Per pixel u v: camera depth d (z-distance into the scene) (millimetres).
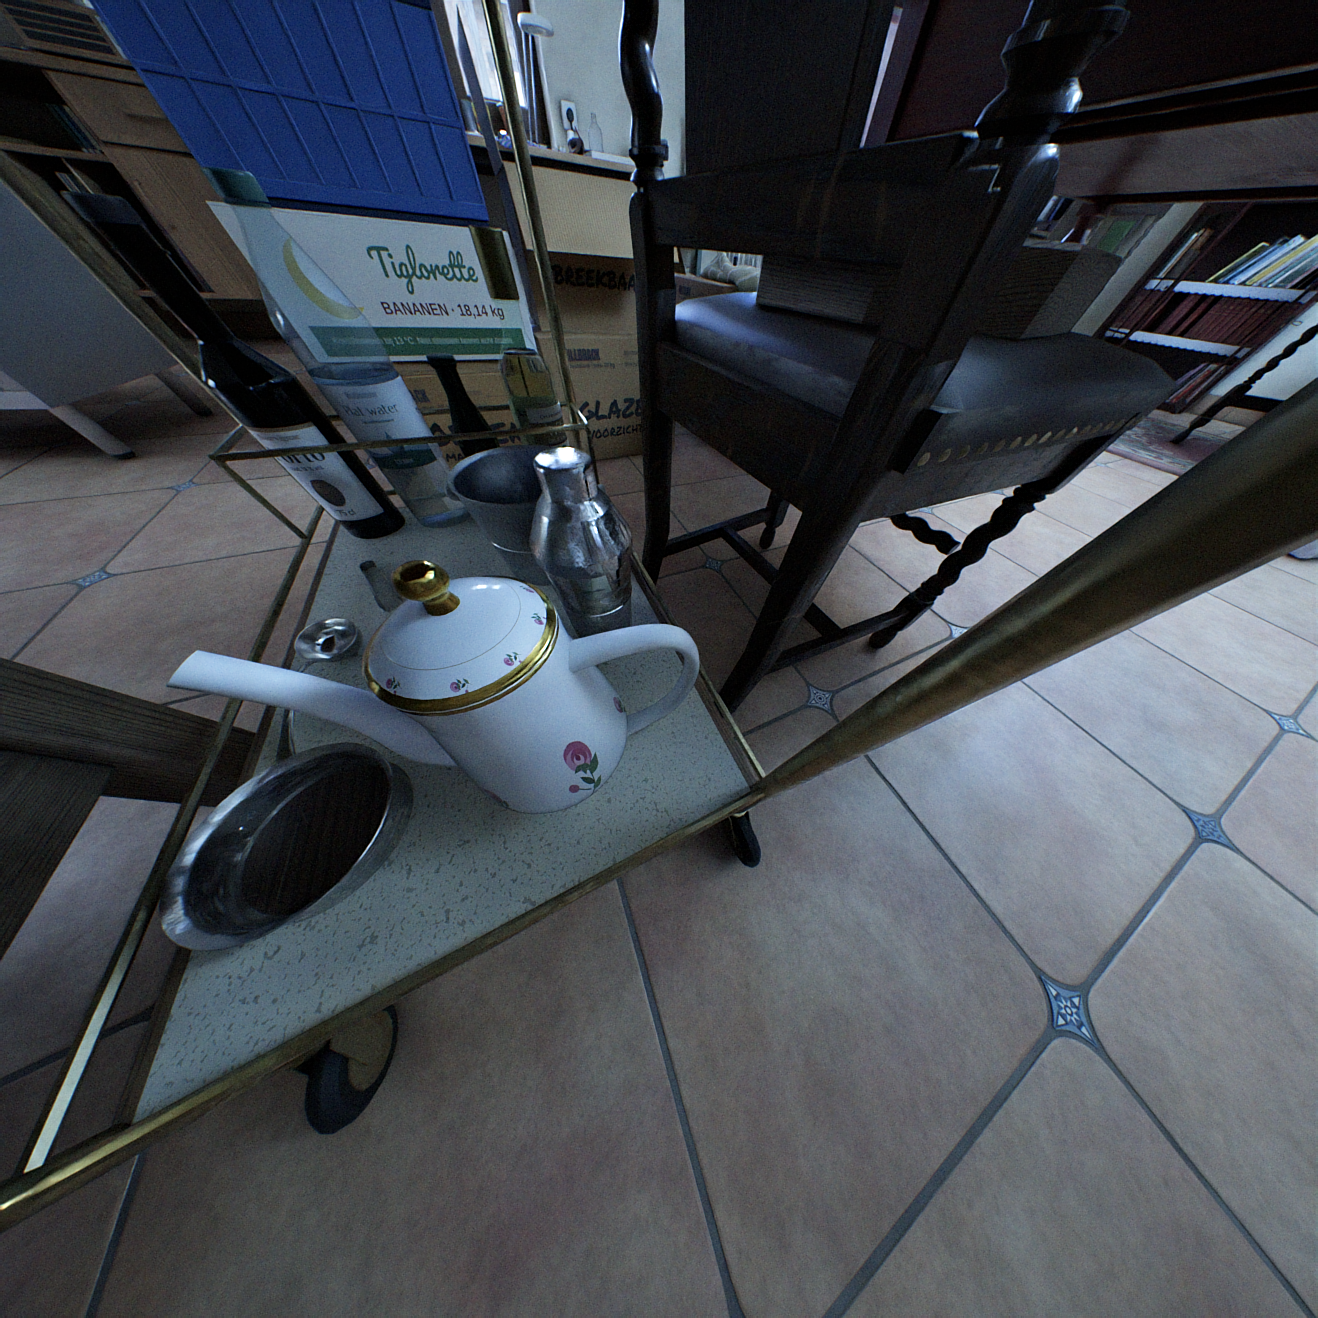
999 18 327
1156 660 679
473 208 640
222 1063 171
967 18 344
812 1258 247
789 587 296
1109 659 672
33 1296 221
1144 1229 264
